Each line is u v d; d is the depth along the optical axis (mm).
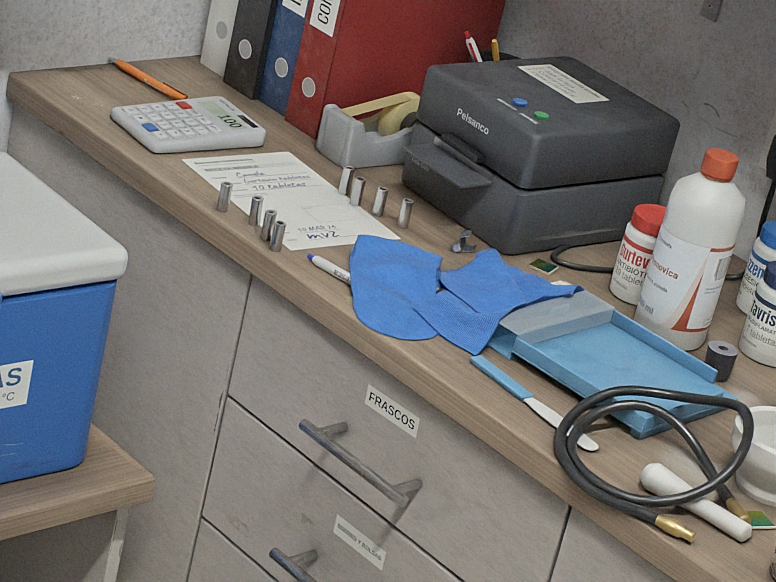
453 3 2541
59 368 2204
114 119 2409
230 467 2300
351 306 2124
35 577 2474
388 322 2103
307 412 2194
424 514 2088
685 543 1853
